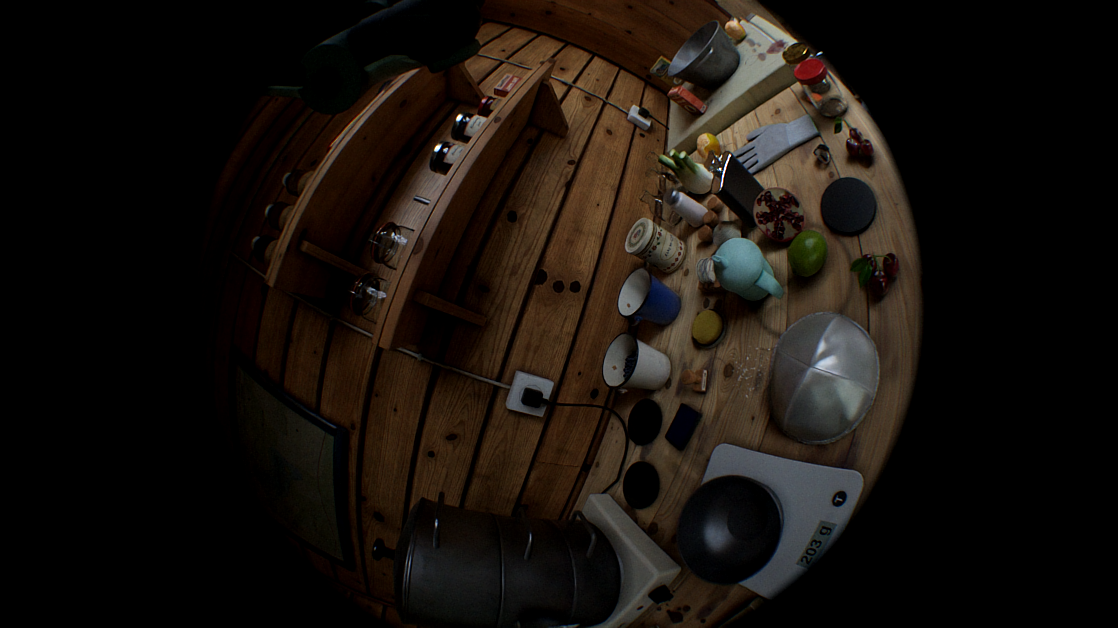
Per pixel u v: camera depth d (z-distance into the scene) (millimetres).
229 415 200
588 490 498
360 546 312
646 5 386
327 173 260
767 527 123
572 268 584
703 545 165
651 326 556
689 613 108
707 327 368
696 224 484
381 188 453
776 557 85
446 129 510
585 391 569
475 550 188
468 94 493
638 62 686
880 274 100
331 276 394
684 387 392
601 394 581
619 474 430
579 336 579
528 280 549
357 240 431
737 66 329
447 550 171
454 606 107
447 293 492
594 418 570
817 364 143
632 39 576
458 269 503
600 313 597
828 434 123
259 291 314
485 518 262
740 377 290
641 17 452
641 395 494
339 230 370
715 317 358
